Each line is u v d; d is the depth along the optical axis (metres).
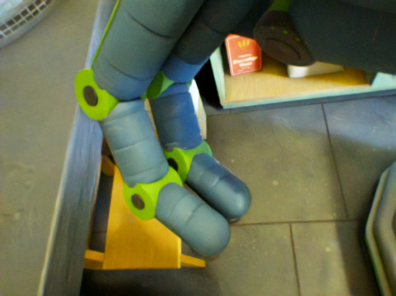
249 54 1.028
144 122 0.094
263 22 0.085
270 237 0.947
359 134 1.034
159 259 0.740
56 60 0.275
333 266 0.877
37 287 0.186
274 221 0.965
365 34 0.063
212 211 0.093
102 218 1.092
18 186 0.222
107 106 0.088
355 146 1.019
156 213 0.095
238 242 0.960
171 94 0.101
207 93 1.241
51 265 0.195
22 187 0.221
